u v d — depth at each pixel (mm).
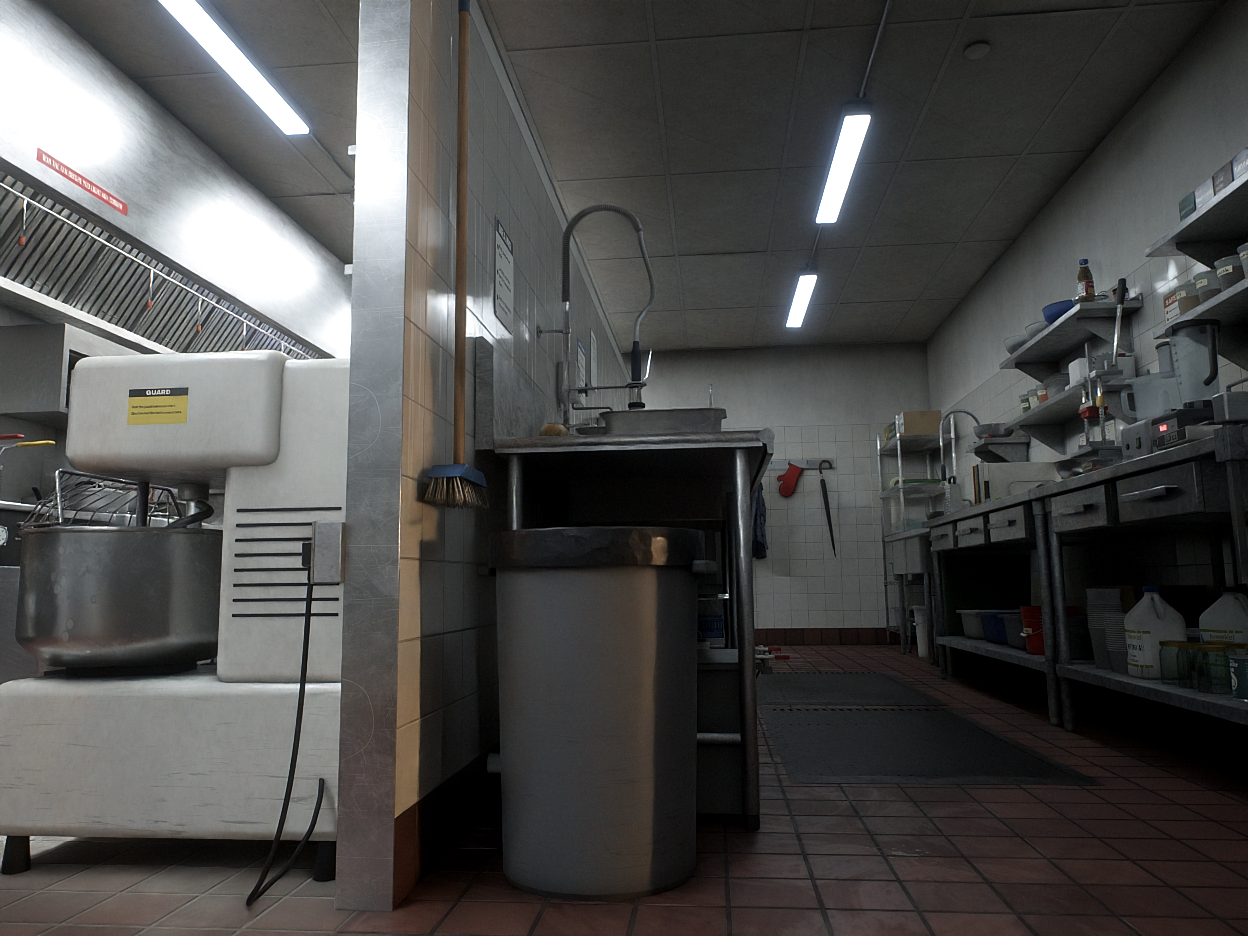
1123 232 4353
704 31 3613
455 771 1980
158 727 1796
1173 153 3872
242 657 1807
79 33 3576
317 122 4281
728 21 3550
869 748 3005
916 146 4591
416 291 1798
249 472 1857
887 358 8354
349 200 5143
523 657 1703
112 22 3509
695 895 1636
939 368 7878
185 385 1875
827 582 8146
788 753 2948
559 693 1656
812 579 8163
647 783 1651
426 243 1871
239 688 1794
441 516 1926
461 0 1990
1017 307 5863
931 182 5007
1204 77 3619
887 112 4253
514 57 3775
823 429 8329
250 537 1839
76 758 1805
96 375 1899
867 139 4510
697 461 2392
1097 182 4626
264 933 1480
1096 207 4645
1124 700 4186
